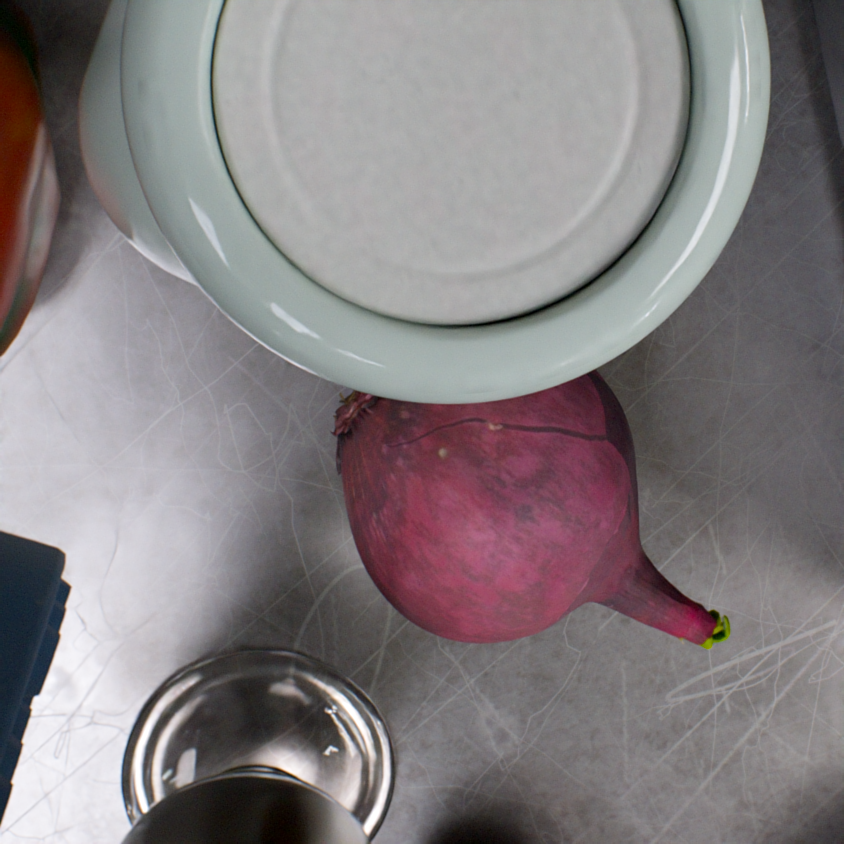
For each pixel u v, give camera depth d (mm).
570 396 345
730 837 436
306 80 143
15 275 328
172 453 389
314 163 145
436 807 421
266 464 393
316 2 142
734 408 408
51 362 380
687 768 429
